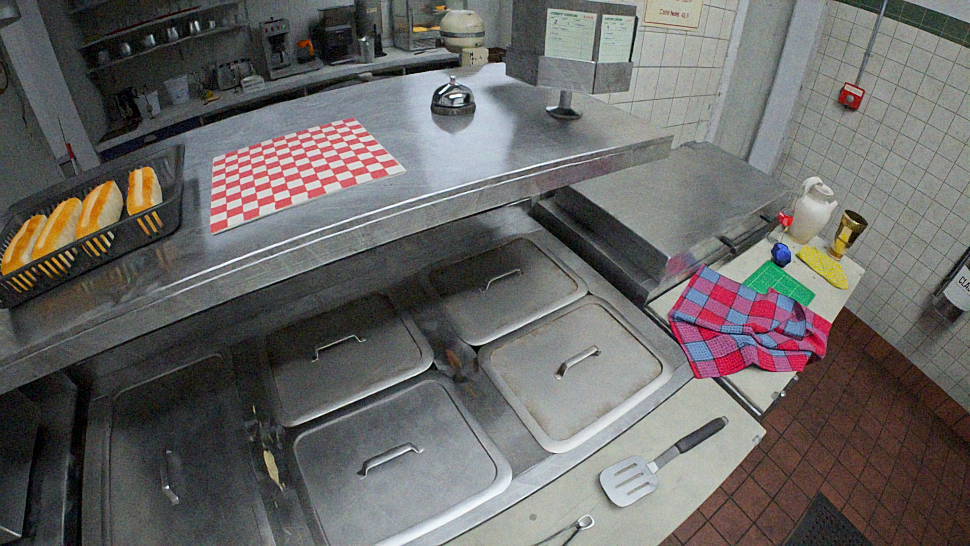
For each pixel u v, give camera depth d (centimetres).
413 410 67.3
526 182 55.0
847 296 89.2
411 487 56.9
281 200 46.7
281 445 60.5
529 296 88.5
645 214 94.1
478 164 53.9
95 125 207.6
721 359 74.3
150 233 39.6
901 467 125.8
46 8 139.7
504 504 55.3
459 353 76.9
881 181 150.5
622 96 104.8
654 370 73.6
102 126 220.0
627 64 57.8
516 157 55.8
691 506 53.2
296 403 66.9
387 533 51.2
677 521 51.7
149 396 64.2
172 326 71.3
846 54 142.4
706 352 76.2
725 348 75.0
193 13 236.1
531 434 64.3
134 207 38.5
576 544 50.3
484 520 53.4
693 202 99.9
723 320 82.7
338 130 63.4
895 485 120.0
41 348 28.8
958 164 111.7
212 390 67.1
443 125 64.9
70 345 31.0
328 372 72.3
